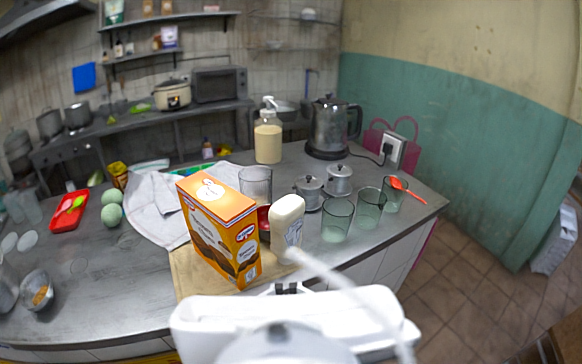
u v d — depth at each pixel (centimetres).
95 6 116.1
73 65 135.1
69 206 53.5
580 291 83.9
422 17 158.3
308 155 92.0
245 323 16.5
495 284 122.5
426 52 169.0
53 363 23.1
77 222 48.6
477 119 146.1
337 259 48.9
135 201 61.3
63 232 46.0
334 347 10.5
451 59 150.5
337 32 250.8
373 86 237.0
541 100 93.9
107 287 36.2
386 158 87.1
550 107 88.7
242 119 251.4
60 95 139.0
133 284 38.5
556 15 57.7
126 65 165.4
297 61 247.9
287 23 219.8
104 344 26.9
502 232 139.7
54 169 161.6
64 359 24.9
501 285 120.4
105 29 124.5
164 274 42.2
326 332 14.6
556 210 92.4
